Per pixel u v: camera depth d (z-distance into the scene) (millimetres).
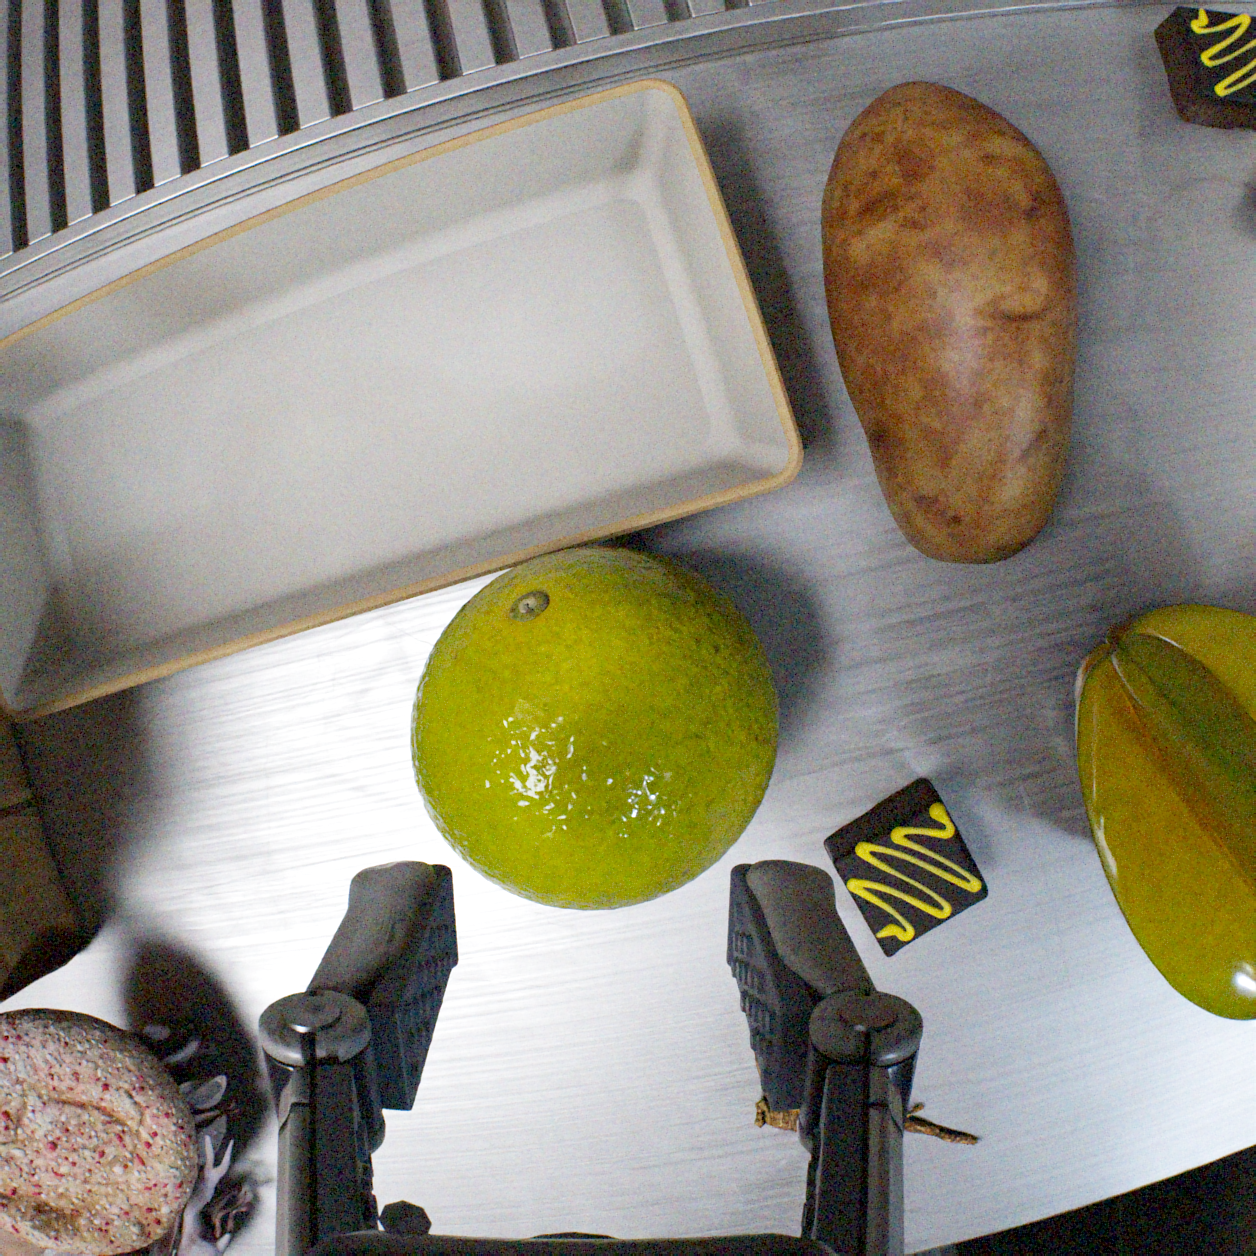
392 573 239
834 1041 97
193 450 256
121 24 241
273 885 265
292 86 248
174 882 268
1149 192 232
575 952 257
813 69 239
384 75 238
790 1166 255
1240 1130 242
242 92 239
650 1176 259
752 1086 255
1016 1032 248
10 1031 218
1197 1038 243
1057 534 240
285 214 221
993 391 190
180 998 270
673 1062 257
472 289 247
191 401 255
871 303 201
